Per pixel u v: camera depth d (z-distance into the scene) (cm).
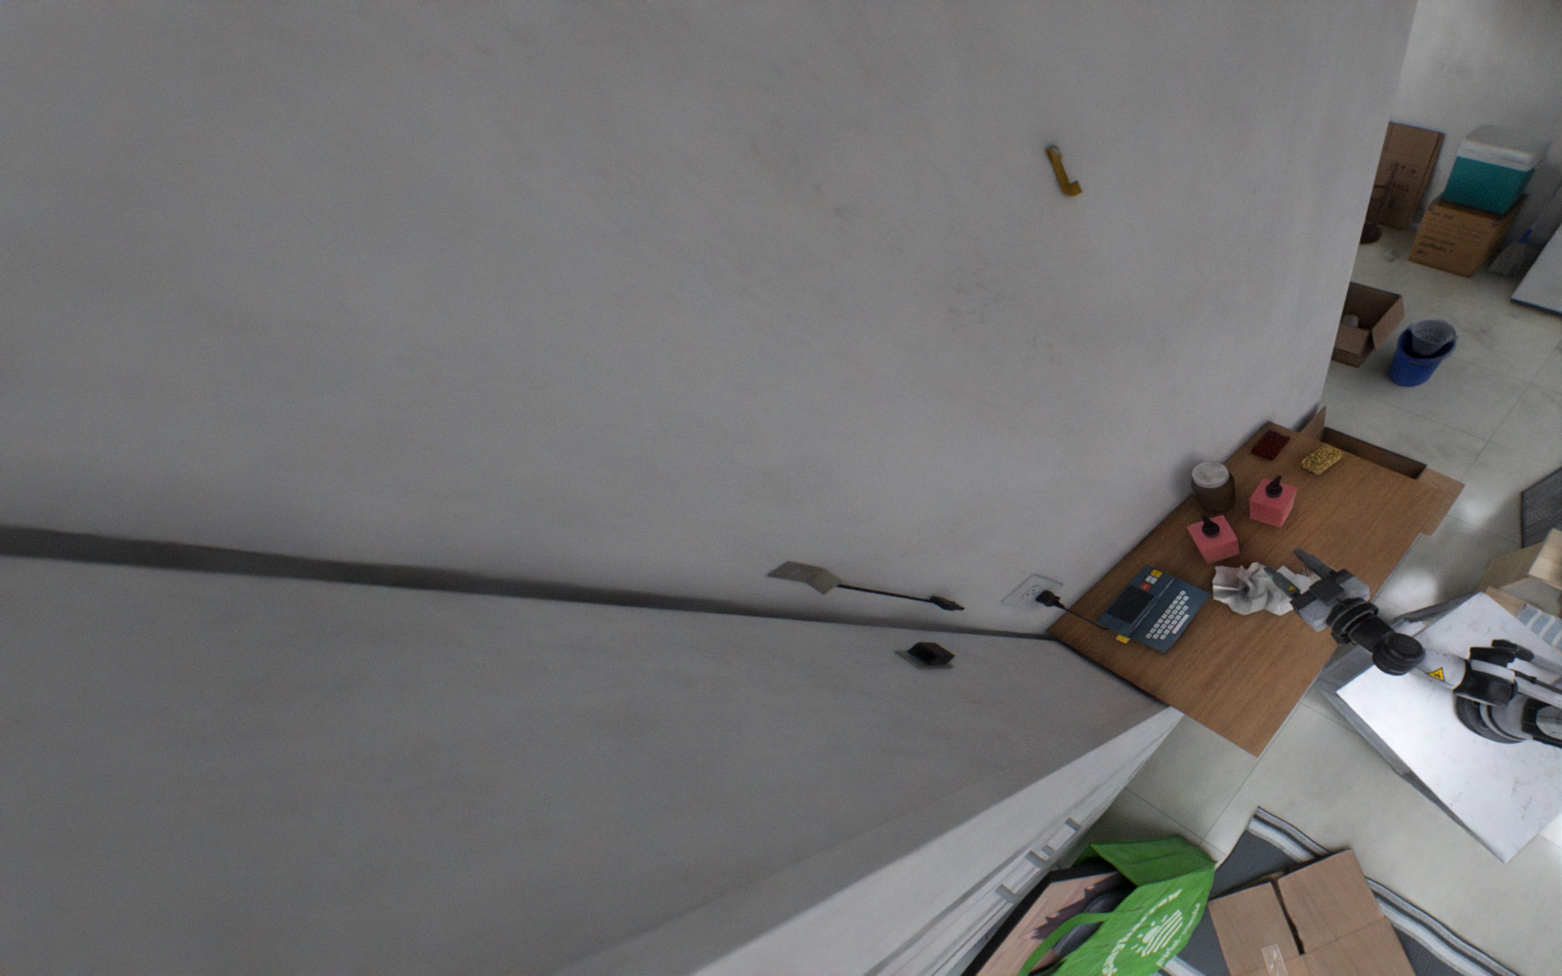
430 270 18.1
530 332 20.9
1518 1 204.4
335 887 11.1
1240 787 148.0
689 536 31.0
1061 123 33.1
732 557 34.1
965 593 60.1
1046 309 42.1
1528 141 229.2
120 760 11.3
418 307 18.4
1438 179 283.0
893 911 25.7
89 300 14.2
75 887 9.3
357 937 10.6
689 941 13.6
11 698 11.3
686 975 12.8
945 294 34.2
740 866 16.6
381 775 13.7
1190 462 92.4
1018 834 46.2
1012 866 53.2
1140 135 38.5
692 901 14.7
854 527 40.6
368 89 15.3
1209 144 44.9
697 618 30.7
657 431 26.4
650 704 21.6
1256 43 41.9
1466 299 276.4
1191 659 85.3
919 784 26.2
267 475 18.1
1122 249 44.7
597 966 12.1
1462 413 230.0
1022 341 42.2
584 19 17.4
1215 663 84.9
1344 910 128.6
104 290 14.2
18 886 9.0
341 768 13.4
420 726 15.5
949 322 35.8
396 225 17.1
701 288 24.2
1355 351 228.4
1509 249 274.1
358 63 15.0
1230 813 144.4
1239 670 84.3
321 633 16.8
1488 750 94.3
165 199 14.1
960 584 58.0
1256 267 65.8
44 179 12.9
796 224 25.5
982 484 49.9
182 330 15.4
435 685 17.1
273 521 18.9
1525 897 134.3
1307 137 56.3
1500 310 271.3
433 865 12.4
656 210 21.5
